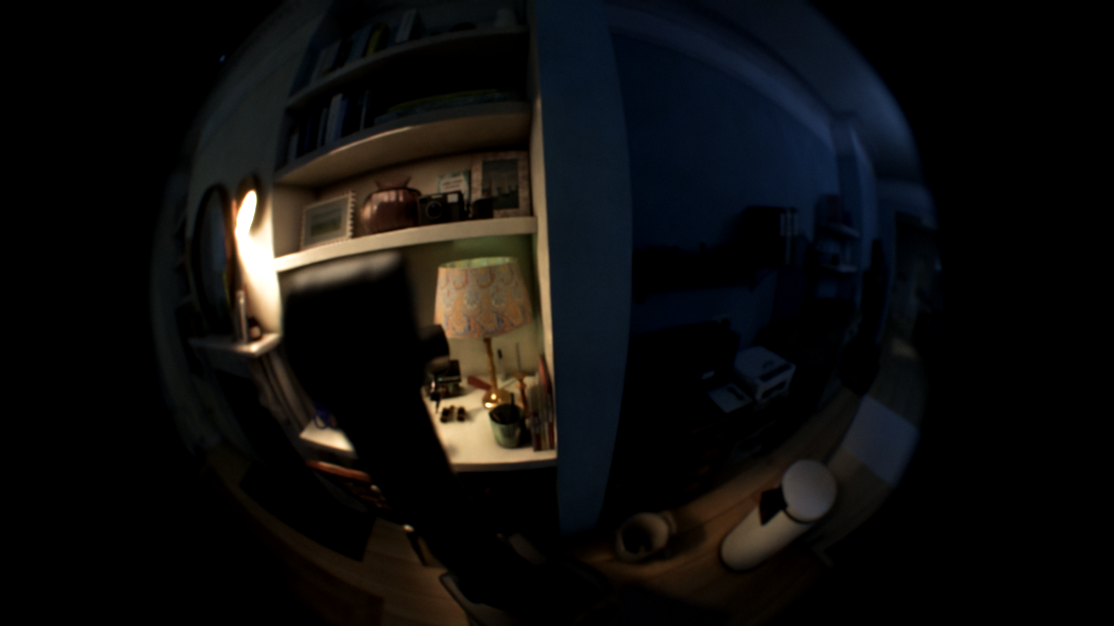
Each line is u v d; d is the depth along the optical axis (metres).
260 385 0.492
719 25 0.565
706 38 0.691
